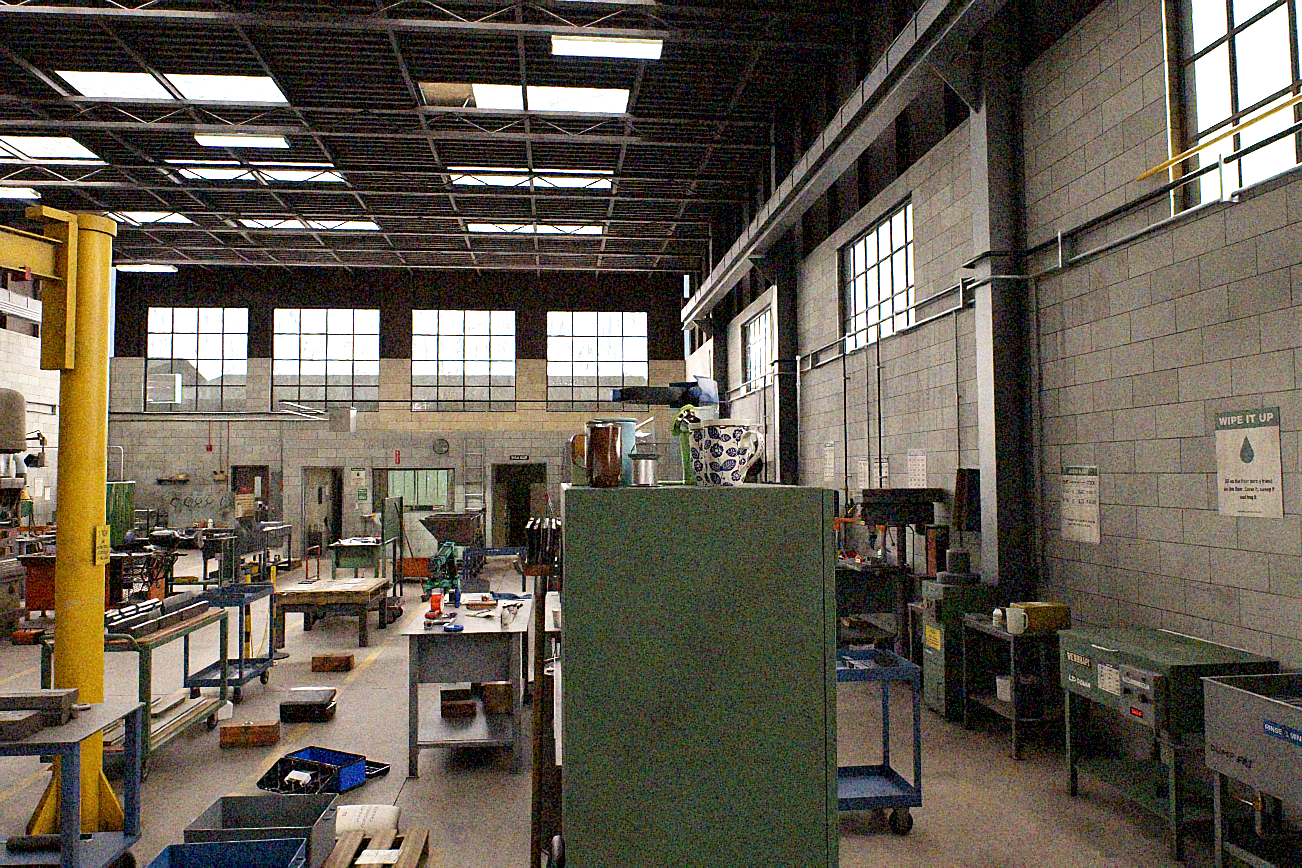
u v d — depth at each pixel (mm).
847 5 10187
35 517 19112
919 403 8648
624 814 1436
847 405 10777
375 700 7170
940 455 8179
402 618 11257
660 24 10665
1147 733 5299
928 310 8431
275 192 16678
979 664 6452
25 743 3430
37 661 8697
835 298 11223
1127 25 5460
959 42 6562
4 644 9580
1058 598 6254
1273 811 4155
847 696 7195
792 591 1482
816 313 12038
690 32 9834
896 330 9037
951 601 6451
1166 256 5129
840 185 11435
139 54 11131
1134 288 5418
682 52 11322
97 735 4457
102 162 14648
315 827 3709
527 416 23508
